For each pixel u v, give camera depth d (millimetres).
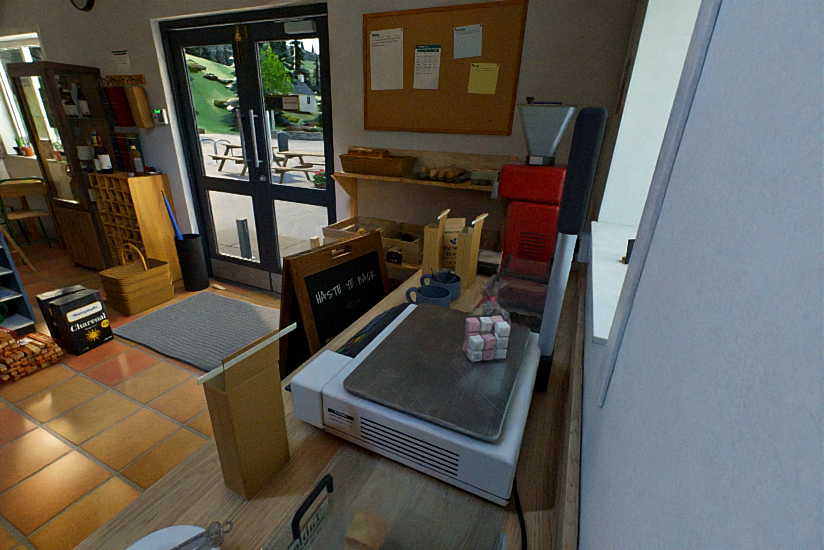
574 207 511
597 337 519
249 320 2805
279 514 531
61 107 2954
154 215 3172
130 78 2977
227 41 2603
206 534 470
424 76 2018
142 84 2973
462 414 561
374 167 2088
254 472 549
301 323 1739
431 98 2042
